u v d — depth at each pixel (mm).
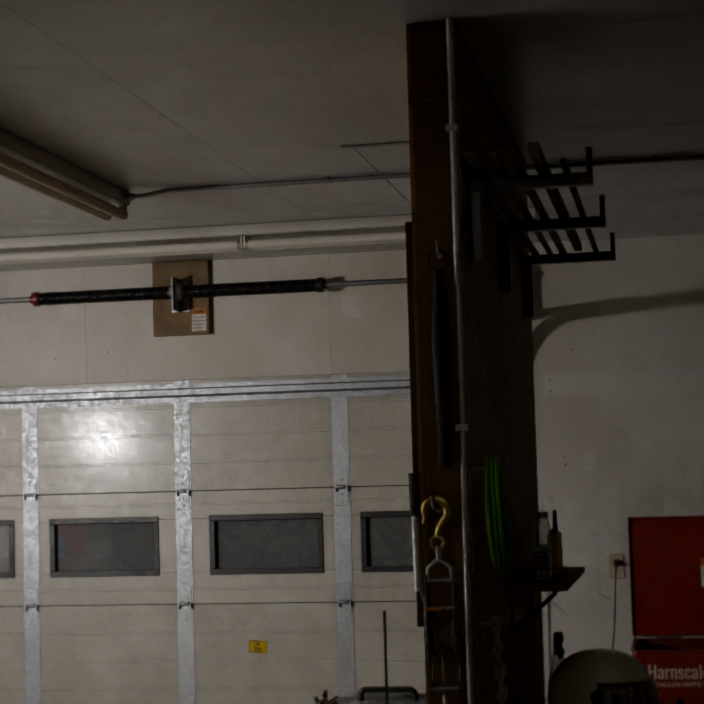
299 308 7893
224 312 7963
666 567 7433
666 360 7544
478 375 4055
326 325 7862
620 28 4025
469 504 3817
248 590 7792
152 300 8037
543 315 7666
